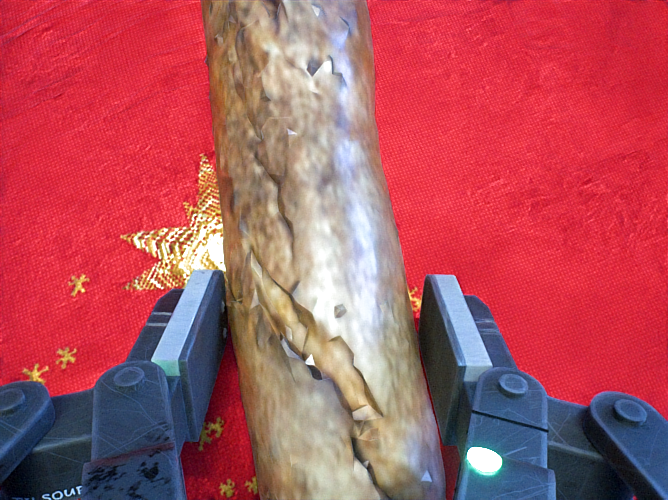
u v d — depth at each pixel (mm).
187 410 101
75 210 164
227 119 139
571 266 168
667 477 73
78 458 84
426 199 171
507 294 165
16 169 166
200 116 174
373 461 111
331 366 113
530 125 179
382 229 128
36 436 80
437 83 181
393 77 181
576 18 191
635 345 163
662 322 165
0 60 175
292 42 134
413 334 130
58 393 151
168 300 119
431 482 113
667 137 181
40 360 153
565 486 87
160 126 172
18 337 154
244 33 136
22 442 77
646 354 163
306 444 110
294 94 131
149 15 182
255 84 134
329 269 118
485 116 179
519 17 189
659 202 175
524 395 87
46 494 84
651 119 182
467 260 167
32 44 177
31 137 169
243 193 130
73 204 164
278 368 114
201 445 150
